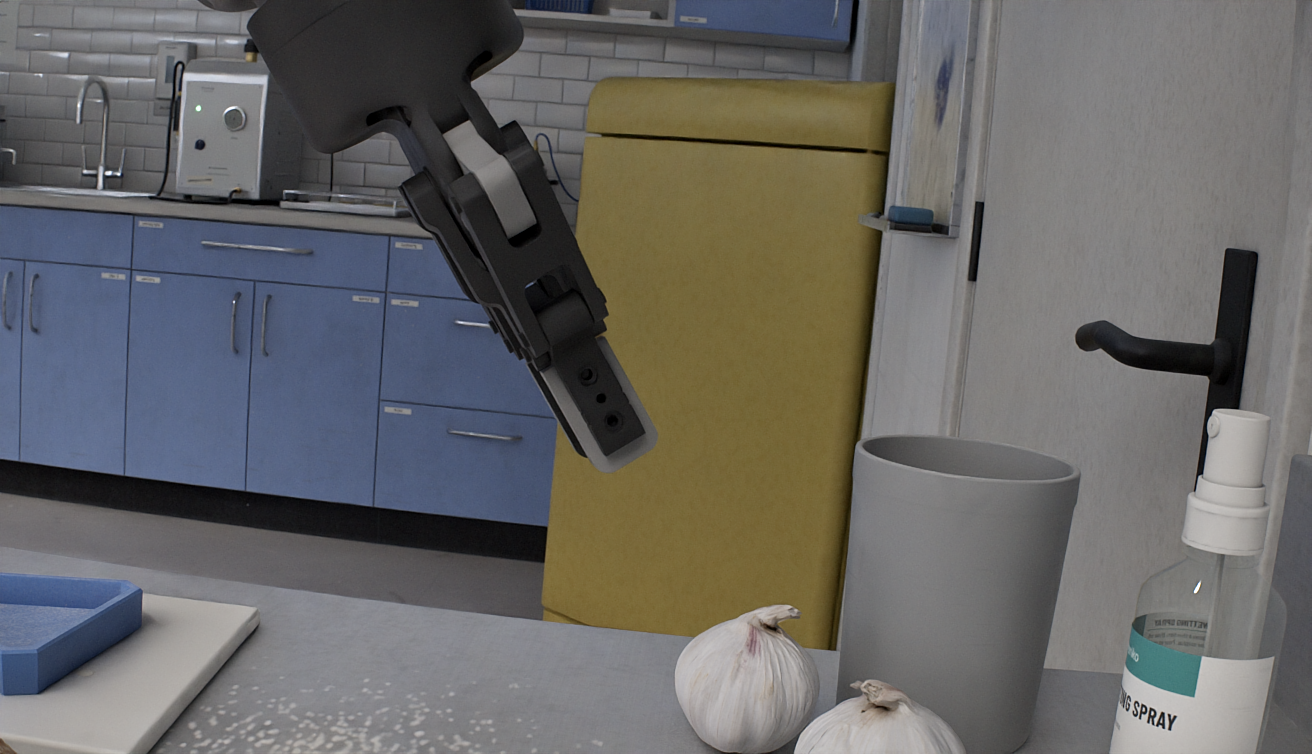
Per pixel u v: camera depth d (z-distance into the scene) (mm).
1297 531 534
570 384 416
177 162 3967
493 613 3423
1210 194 766
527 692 498
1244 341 686
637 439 429
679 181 2904
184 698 441
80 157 4418
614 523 3051
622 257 3030
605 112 3069
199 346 3843
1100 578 924
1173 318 819
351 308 3797
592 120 3100
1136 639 409
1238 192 718
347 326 3804
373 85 390
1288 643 529
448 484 3833
